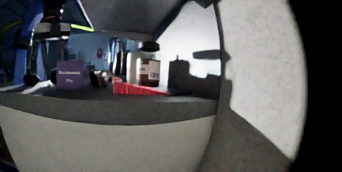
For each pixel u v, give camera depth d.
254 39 0.075
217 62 0.169
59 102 0.121
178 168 0.175
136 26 0.531
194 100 0.163
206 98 0.185
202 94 0.220
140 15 0.409
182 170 0.179
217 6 0.140
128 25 0.523
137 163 0.153
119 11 0.380
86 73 0.254
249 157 0.070
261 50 0.065
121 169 0.150
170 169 0.170
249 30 0.080
